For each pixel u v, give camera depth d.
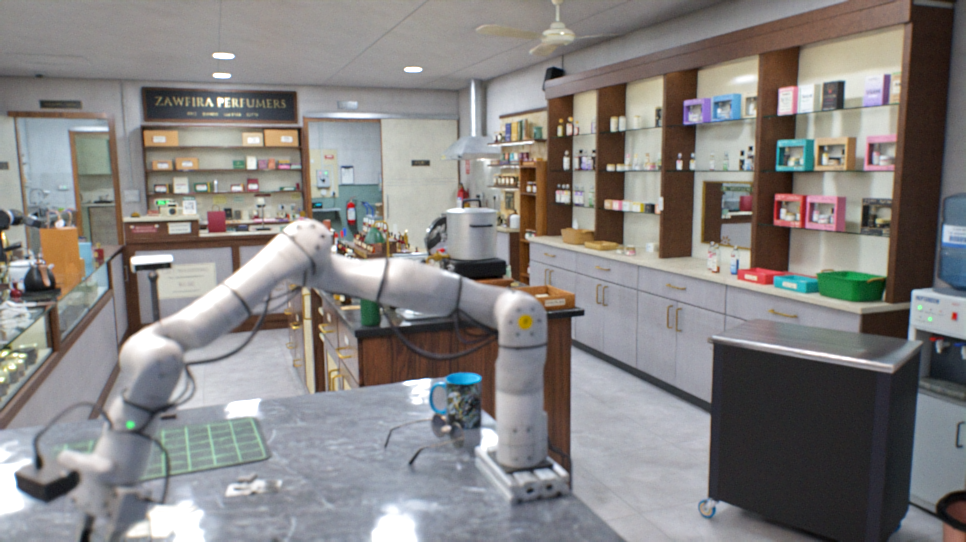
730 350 2.845
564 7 4.657
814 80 3.876
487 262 2.771
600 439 3.893
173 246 6.223
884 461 2.494
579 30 5.447
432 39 5.765
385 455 1.523
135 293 6.159
